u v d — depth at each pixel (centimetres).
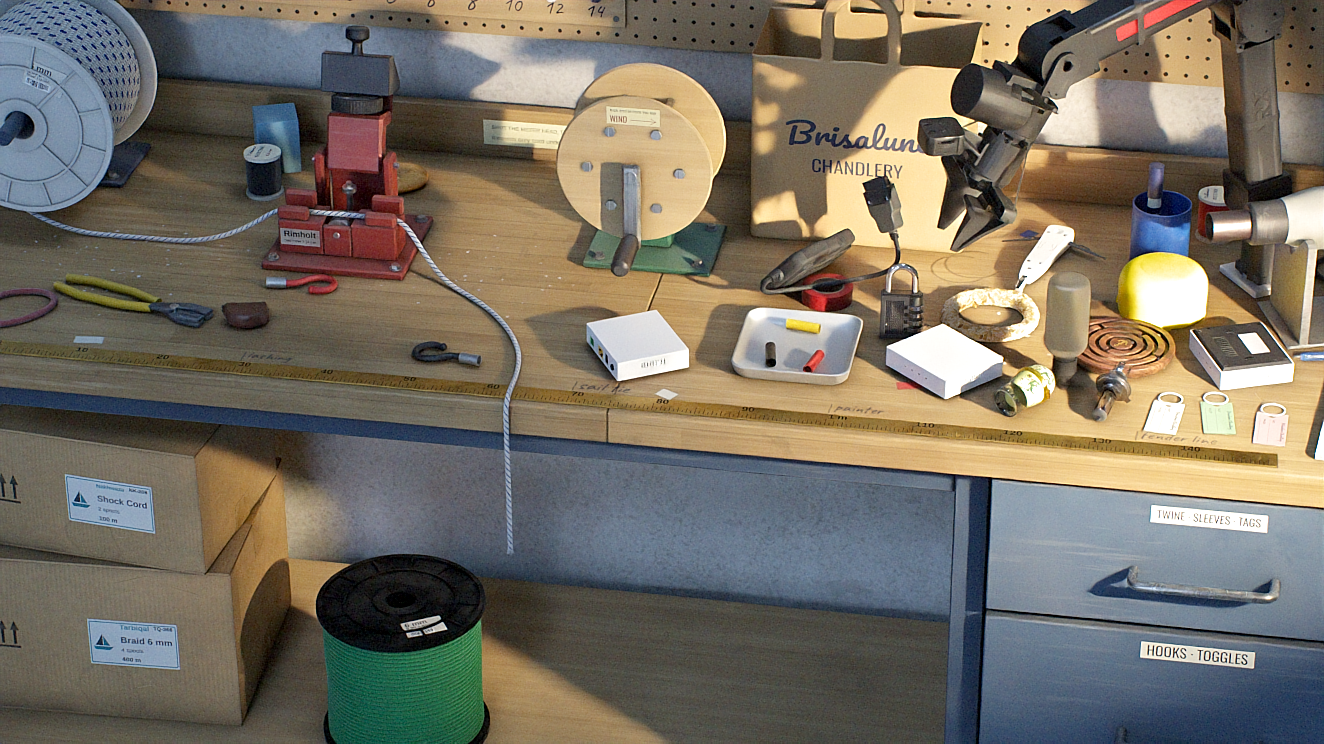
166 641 452.6
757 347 409.8
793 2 438.1
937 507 473.0
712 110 417.3
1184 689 402.6
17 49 423.9
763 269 427.7
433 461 484.7
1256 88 407.1
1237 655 398.9
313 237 428.4
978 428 393.5
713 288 423.5
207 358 408.7
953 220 408.2
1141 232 423.3
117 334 414.3
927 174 426.5
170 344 412.1
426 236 436.0
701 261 426.8
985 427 394.1
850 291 418.7
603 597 484.2
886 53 435.6
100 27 435.2
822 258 419.5
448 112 453.6
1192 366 406.0
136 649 453.8
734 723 457.8
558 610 481.5
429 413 402.0
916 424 394.4
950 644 407.8
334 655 445.2
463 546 490.8
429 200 444.7
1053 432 393.1
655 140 410.1
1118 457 388.2
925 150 396.9
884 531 476.5
